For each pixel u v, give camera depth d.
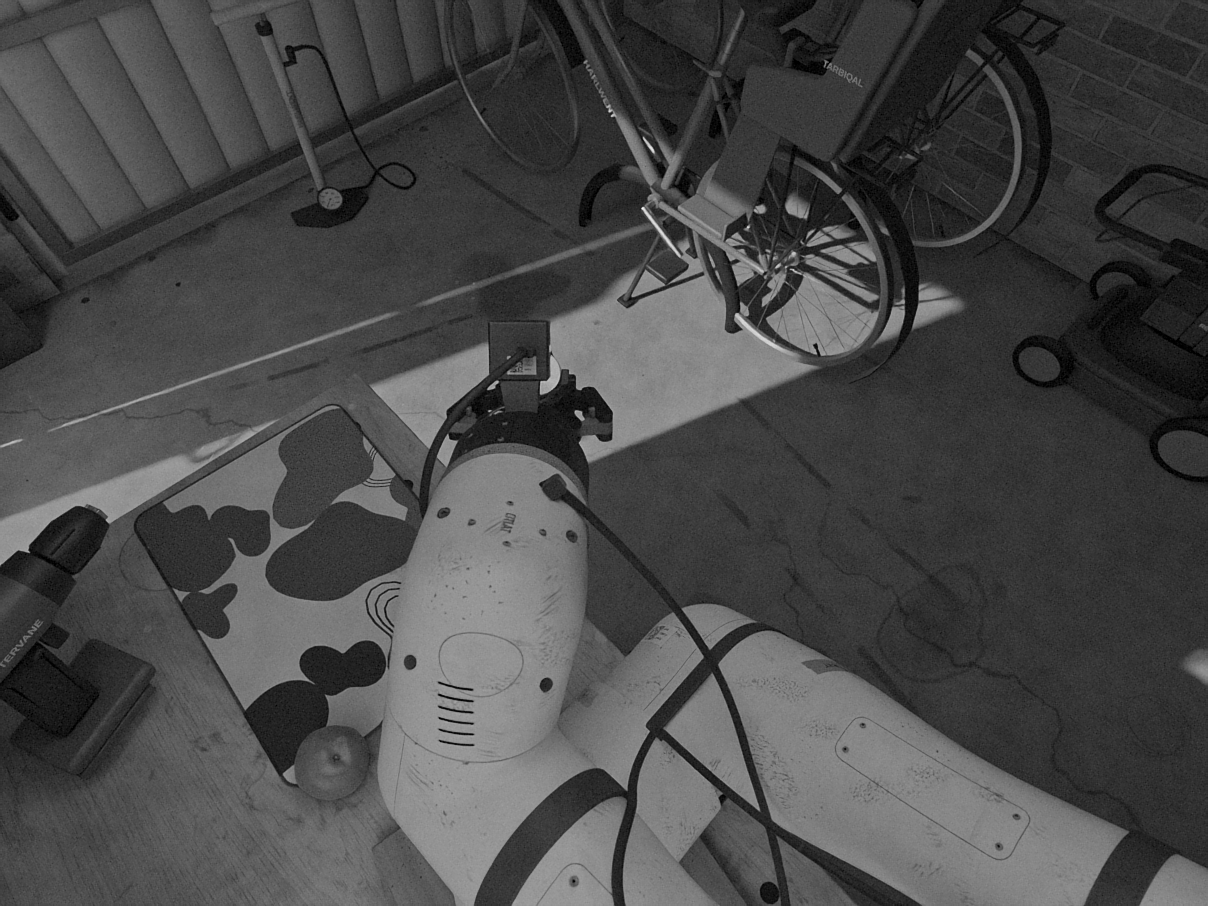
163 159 2.409
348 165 2.697
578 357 2.233
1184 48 1.881
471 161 2.709
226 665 0.858
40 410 2.133
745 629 0.604
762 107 1.502
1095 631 1.793
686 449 2.062
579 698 0.612
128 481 2.011
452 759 0.424
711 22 2.894
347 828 0.772
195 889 0.745
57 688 0.713
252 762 0.806
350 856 0.759
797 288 2.379
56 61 2.079
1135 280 2.215
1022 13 2.098
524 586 0.384
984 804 0.452
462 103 2.890
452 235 2.508
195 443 2.074
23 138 2.130
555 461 0.491
